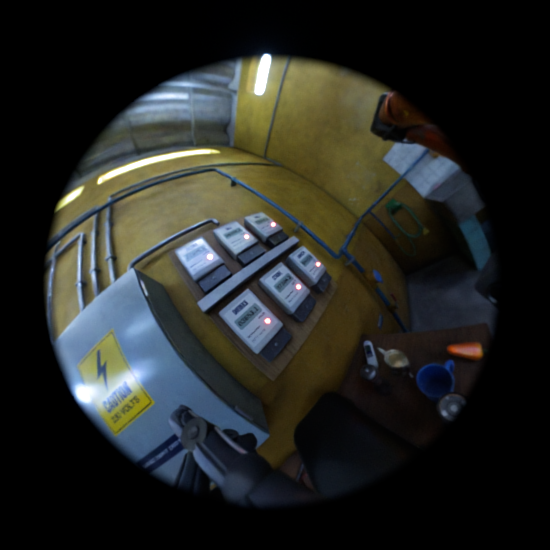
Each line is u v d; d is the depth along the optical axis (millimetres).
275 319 317
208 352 281
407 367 170
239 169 897
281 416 247
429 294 655
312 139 864
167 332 179
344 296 529
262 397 265
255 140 1236
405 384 159
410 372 171
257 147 1325
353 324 474
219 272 339
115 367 96
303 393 297
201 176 673
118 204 354
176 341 186
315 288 448
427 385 109
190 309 317
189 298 329
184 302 318
